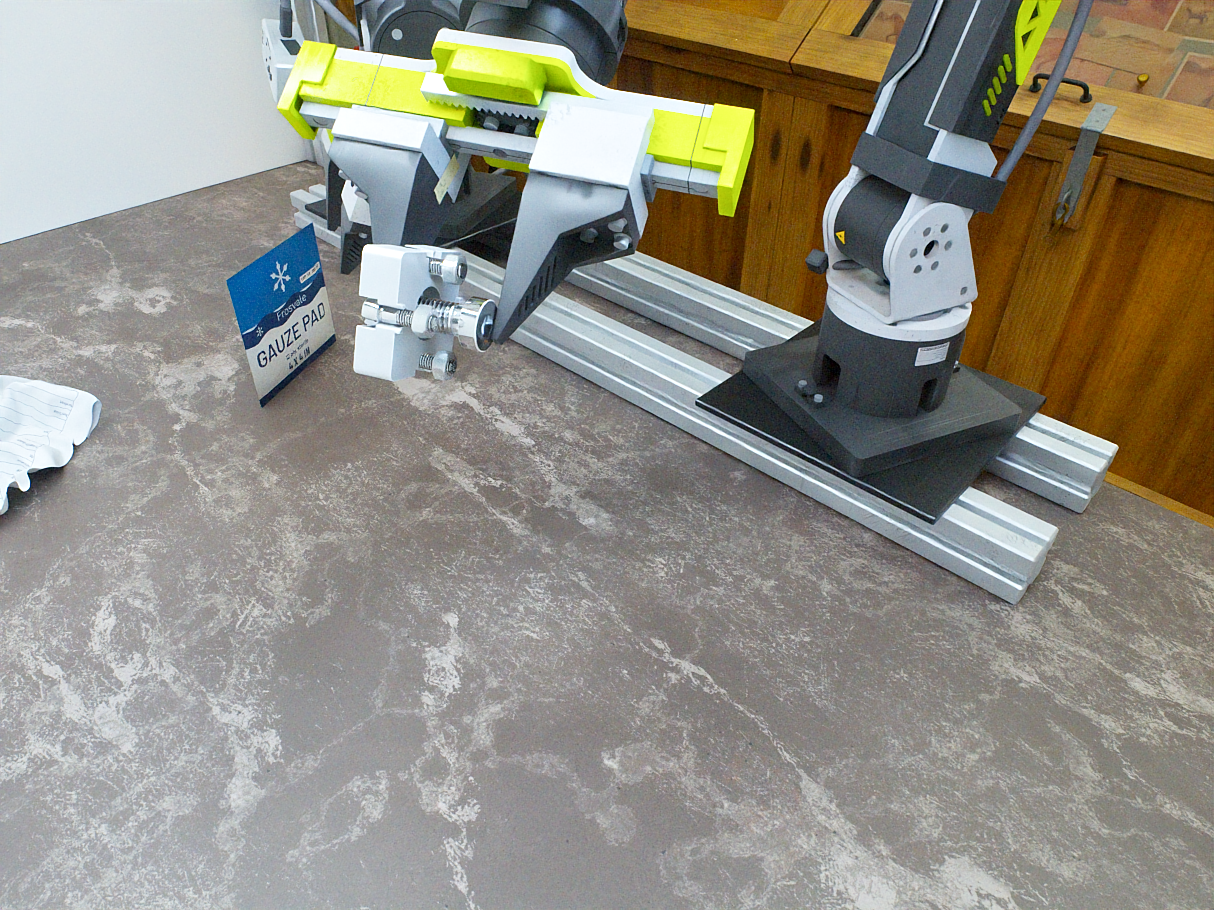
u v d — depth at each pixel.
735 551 0.557
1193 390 1.663
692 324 0.767
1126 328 1.702
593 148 0.301
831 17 1.867
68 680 0.465
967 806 0.416
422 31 0.500
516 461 0.628
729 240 2.317
